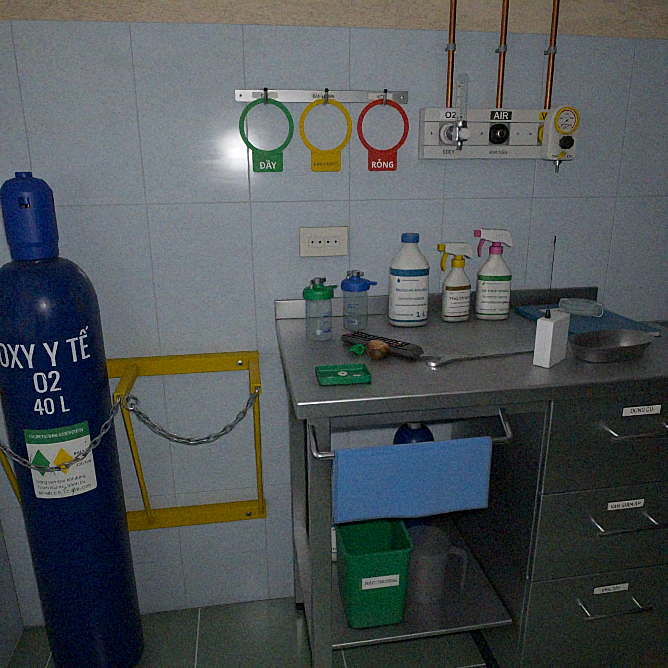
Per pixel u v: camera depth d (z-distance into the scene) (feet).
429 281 5.173
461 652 5.235
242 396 5.202
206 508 5.381
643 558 4.231
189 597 5.729
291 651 5.260
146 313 4.847
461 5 4.549
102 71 4.273
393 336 4.510
